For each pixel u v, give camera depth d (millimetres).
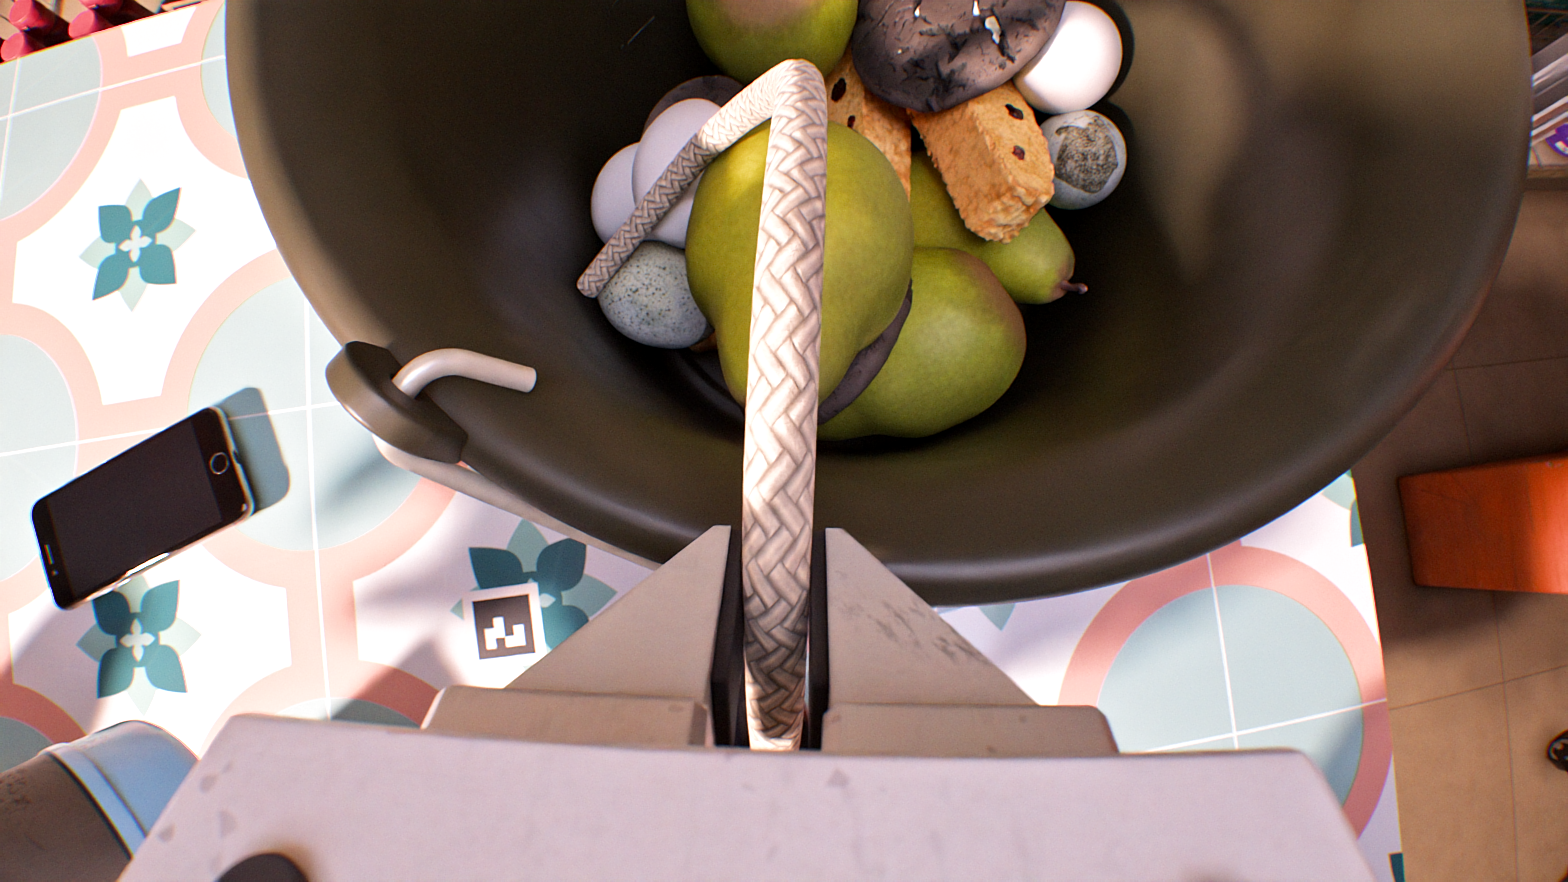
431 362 128
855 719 70
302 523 369
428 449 126
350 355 119
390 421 118
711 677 82
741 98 176
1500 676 1170
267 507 370
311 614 363
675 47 339
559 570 365
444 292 154
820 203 100
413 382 127
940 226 309
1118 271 290
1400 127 164
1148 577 363
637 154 253
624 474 137
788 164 102
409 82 188
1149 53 268
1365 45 177
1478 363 1245
